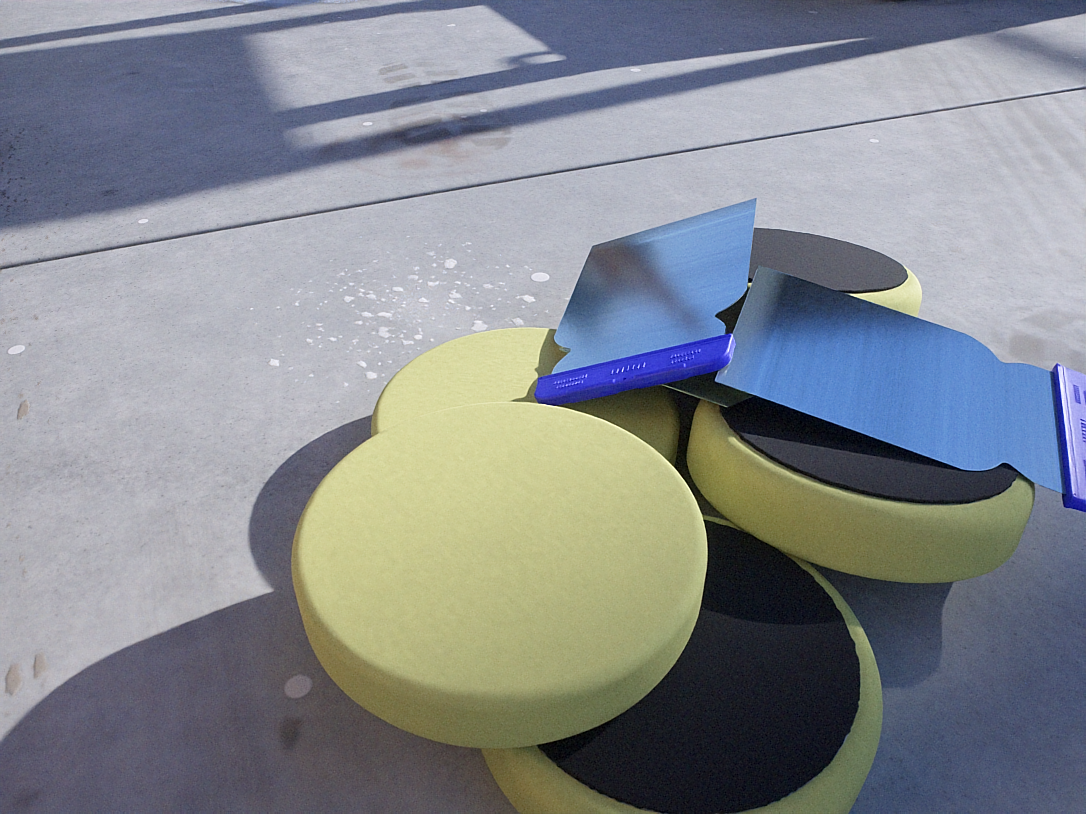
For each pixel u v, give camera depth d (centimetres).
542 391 42.0
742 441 36.8
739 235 47.6
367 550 30.7
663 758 28.0
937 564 33.4
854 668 30.7
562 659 27.0
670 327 42.5
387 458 34.5
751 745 28.4
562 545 30.8
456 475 33.7
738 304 45.2
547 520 31.8
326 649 27.9
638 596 29.0
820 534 33.8
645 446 35.1
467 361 45.8
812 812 27.0
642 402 43.0
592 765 27.9
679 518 31.9
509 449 34.9
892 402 38.4
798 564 34.9
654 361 40.0
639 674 27.6
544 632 27.9
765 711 29.4
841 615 32.6
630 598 28.9
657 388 43.9
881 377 39.6
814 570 34.7
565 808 27.3
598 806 27.0
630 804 27.0
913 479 34.7
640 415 42.1
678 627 28.4
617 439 35.4
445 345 47.0
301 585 29.5
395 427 36.1
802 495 33.9
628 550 30.6
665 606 28.7
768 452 35.6
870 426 37.0
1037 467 36.6
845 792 27.8
